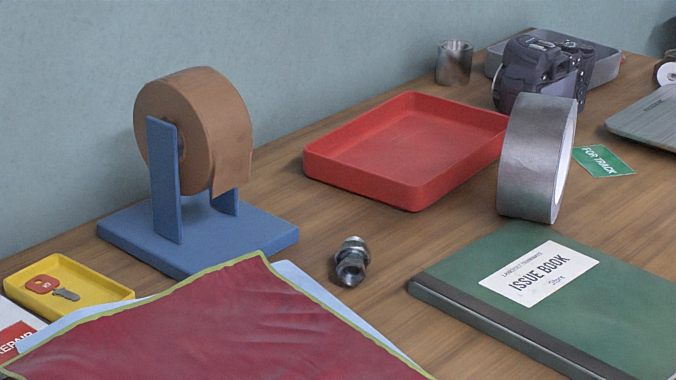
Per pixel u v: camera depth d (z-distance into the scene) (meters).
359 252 0.865
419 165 1.046
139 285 0.866
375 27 1.184
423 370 0.756
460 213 0.966
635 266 0.852
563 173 0.963
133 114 0.890
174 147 0.847
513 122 0.894
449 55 1.220
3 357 0.774
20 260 0.905
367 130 1.109
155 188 0.886
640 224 0.942
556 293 0.819
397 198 0.966
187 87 0.838
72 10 0.878
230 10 1.010
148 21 0.942
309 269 0.884
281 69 1.093
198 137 0.836
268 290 0.853
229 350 0.781
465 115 1.117
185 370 0.761
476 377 0.751
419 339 0.793
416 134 1.111
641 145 1.088
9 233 0.911
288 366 0.763
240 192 1.010
